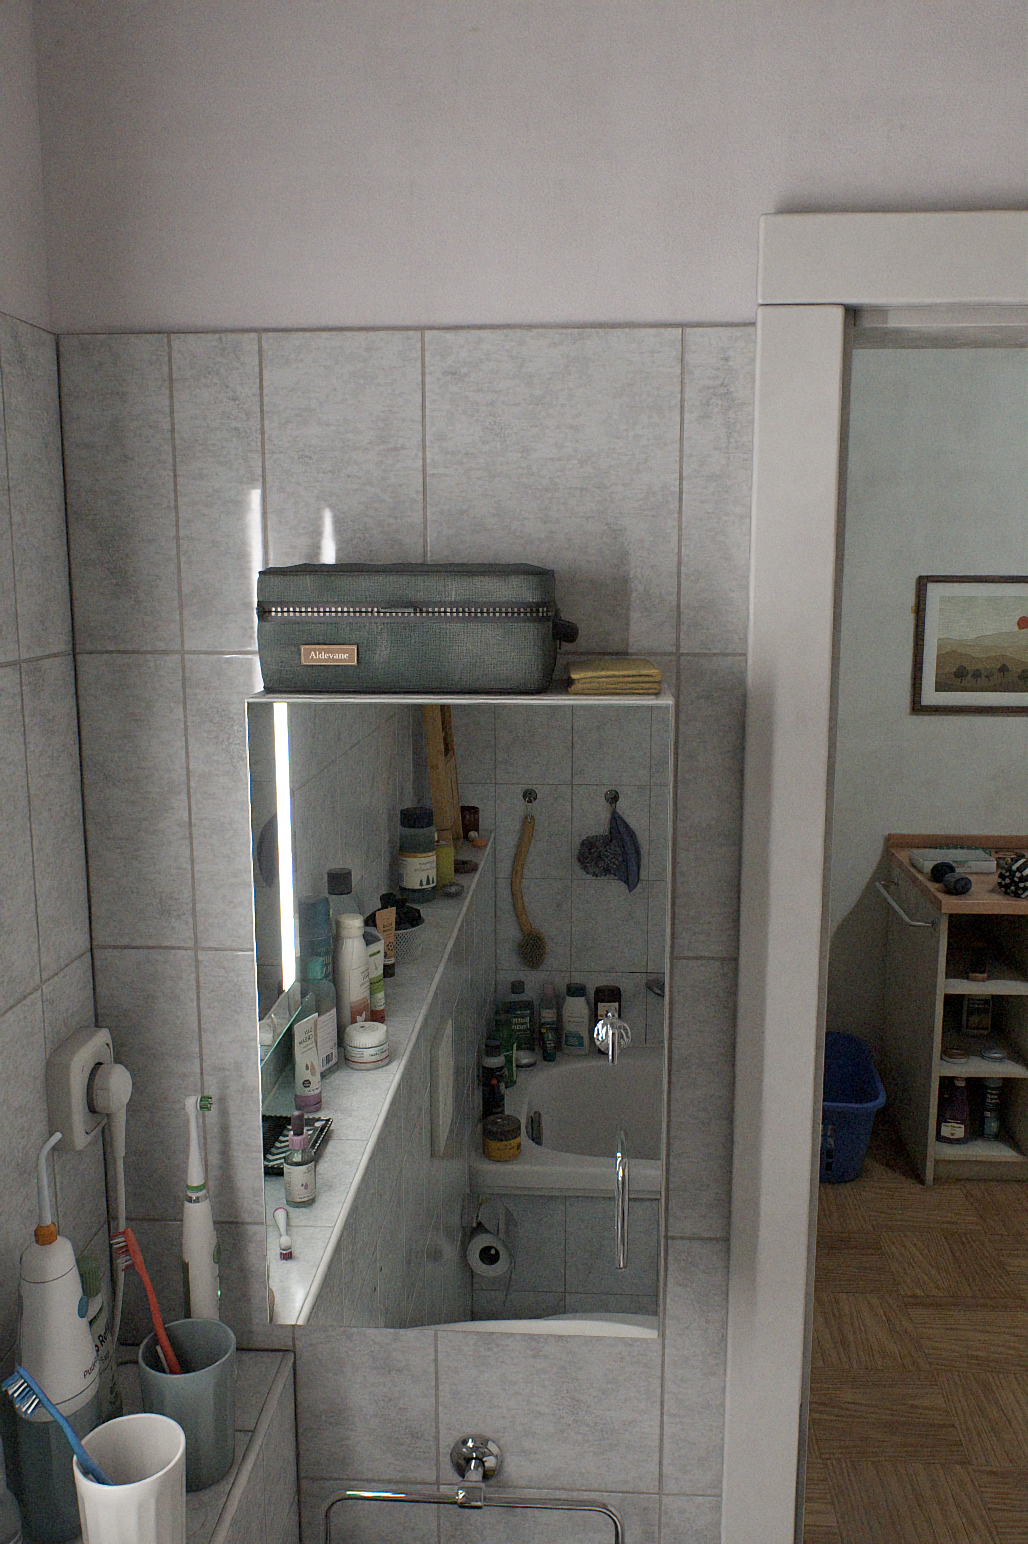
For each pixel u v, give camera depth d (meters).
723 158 0.932
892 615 4.023
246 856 1.035
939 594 3.989
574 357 0.954
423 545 0.984
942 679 4.032
